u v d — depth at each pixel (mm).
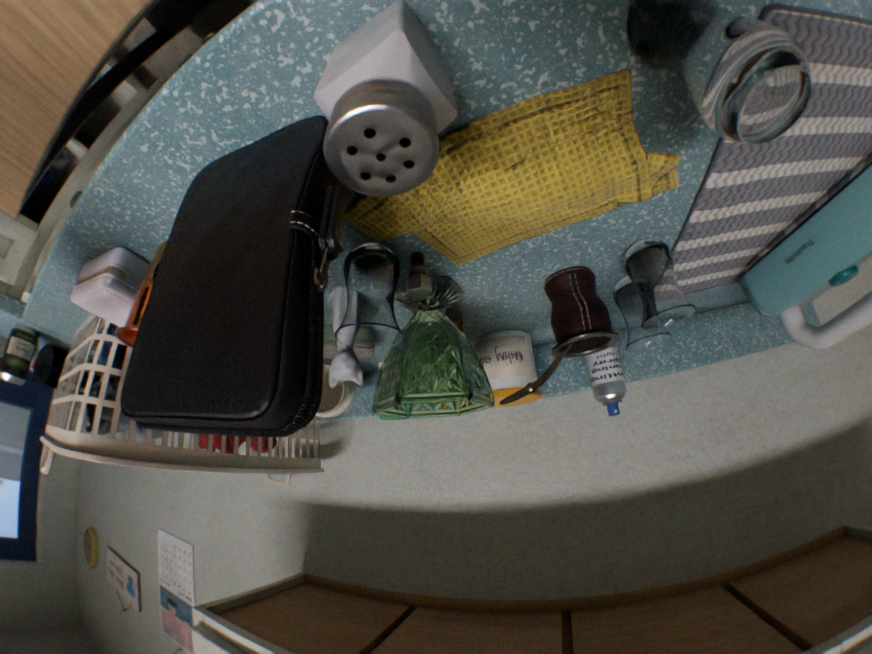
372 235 259
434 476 597
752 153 171
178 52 645
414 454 629
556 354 349
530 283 373
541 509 504
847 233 171
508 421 588
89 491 1153
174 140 159
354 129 87
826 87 98
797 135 143
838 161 148
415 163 101
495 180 206
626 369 510
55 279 266
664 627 275
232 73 131
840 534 238
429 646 346
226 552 694
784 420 377
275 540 659
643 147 189
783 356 413
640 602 363
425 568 528
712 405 449
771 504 338
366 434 685
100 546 956
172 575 725
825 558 218
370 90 84
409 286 285
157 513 857
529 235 282
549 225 269
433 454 615
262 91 145
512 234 280
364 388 692
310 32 120
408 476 615
